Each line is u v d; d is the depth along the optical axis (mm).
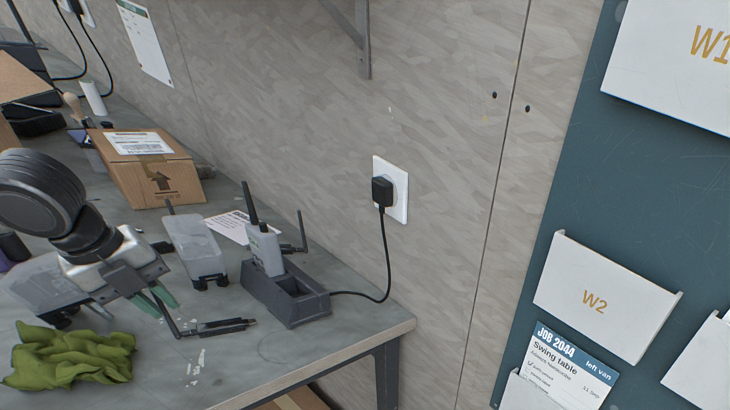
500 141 491
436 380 874
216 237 852
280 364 641
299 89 693
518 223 533
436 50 487
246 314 706
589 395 582
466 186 559
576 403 607
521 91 444
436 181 591
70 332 557
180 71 947
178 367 598
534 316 587
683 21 312
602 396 568
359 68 573
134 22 971
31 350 517
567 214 473
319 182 794
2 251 663
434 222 636
